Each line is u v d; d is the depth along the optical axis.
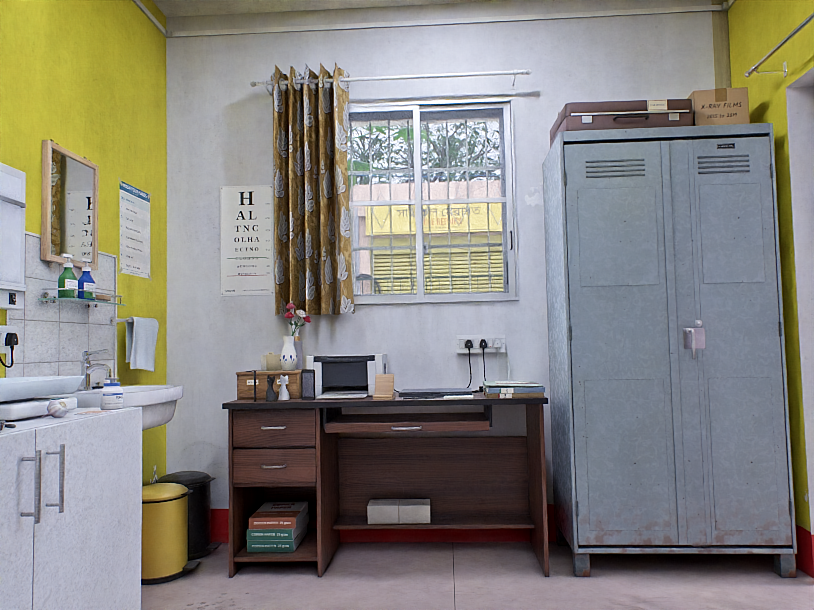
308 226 3.175
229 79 3.416
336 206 3.311
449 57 3.357
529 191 3.293
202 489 3.077
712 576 2.680
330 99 3.309
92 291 2.426
